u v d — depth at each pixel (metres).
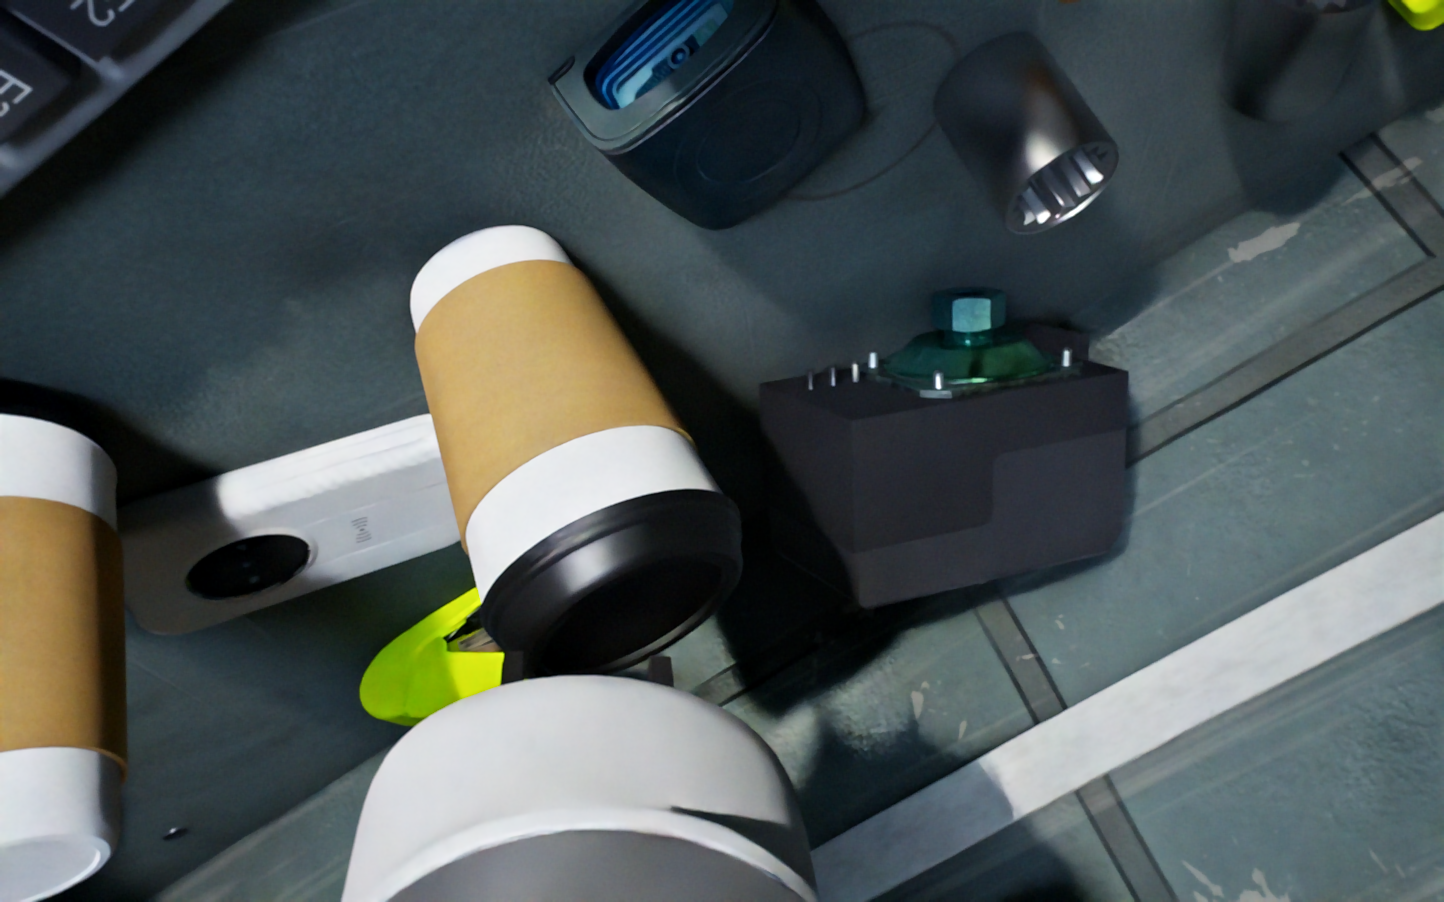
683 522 0.301
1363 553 0.474
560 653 0.317
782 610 0.558
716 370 0.458
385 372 0.382
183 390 0.354
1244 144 0.481
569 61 0.309
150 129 0.283
